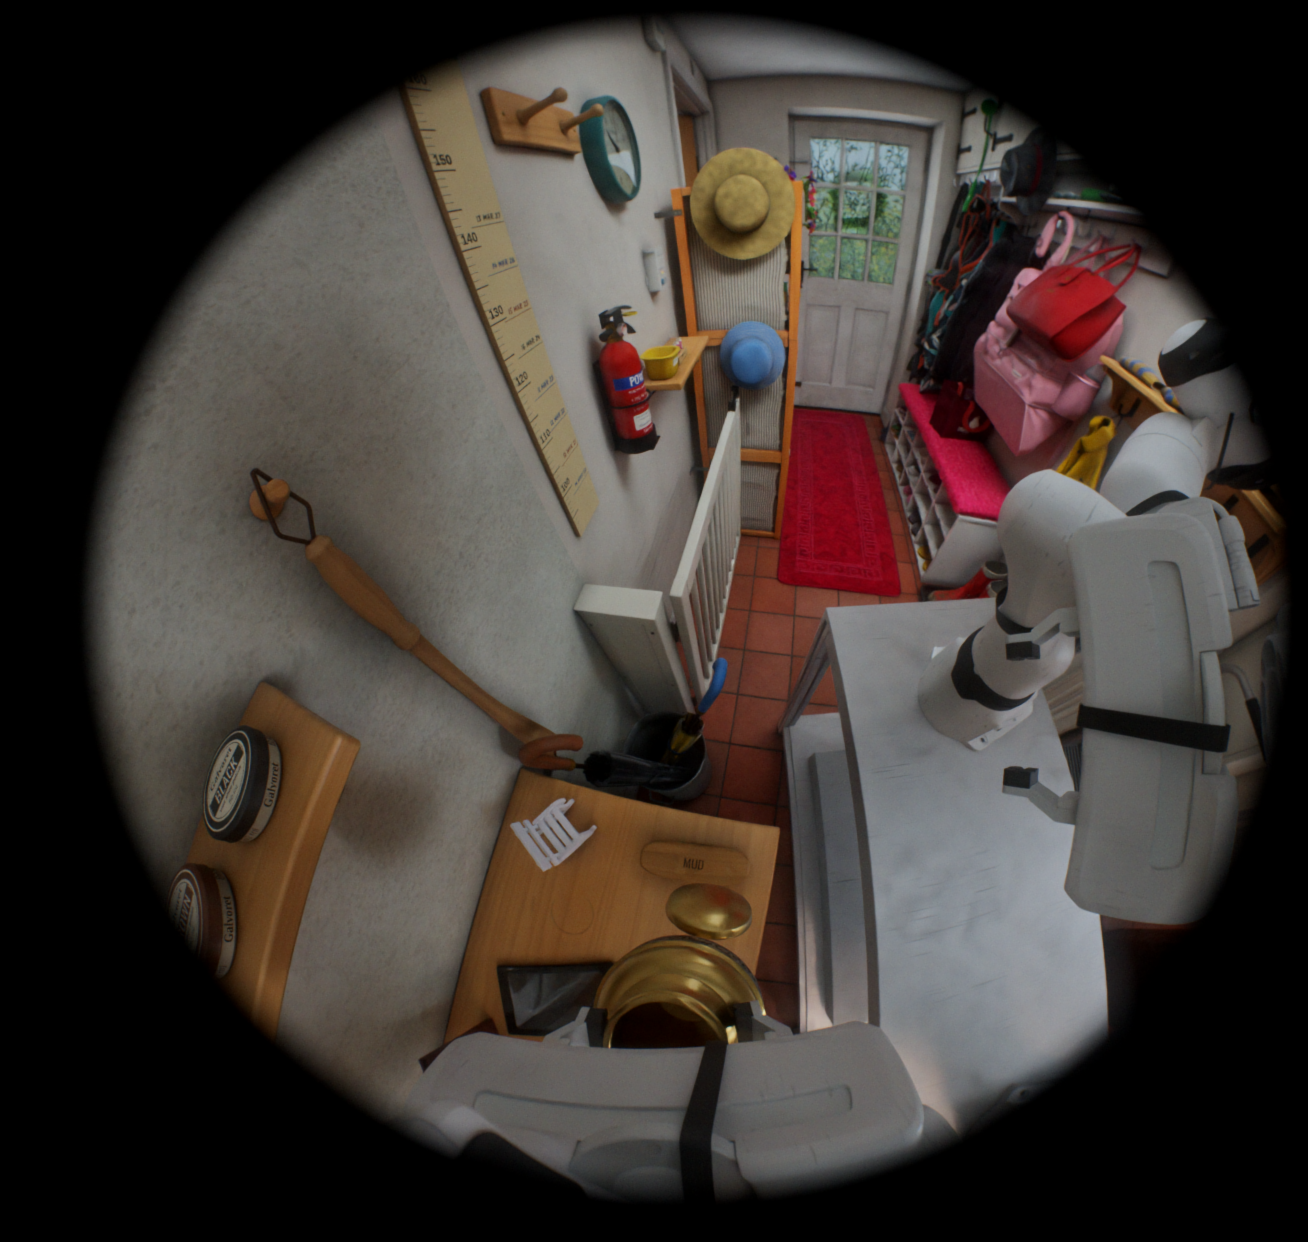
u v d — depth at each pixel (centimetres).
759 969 84.7
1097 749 11.0
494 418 41.7
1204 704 6.8
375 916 26.0
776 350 102.5
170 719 11.2
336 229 14.6
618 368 60.5
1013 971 26.3
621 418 69.8
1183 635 8.3
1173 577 8.9
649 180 63.4
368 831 27.6
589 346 60.0
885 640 58.0
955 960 29.6
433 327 28.6
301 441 19.5
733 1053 9.5
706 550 96.2
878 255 155.9
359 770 27.5
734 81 78.6
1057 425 81.7
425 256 23.9
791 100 82.8
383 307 22.3
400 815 32.1
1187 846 6.0
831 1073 7.5
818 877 88.5
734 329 100.6
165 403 8.8
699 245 82.0
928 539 152.4
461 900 40.2
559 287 46.6
